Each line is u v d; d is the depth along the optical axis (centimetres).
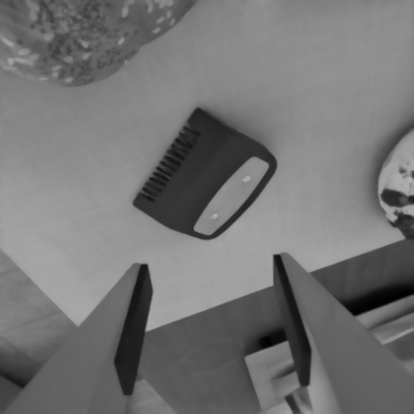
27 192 13.9
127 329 7.4
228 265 20.2
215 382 33.4
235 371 32.9
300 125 15.0
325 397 5.9
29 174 13.4
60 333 155.5
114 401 6.6
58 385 6.0
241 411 40.9
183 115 13.3
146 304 9.0
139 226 16.5
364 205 19.7
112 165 14.0
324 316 6.9
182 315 23.1
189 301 21.9
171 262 18.8
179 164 14.7
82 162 13.6
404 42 13.7
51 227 15.3
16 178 13.4
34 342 155.0
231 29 11.7
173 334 25.7
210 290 21.6
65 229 15.6
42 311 142.7
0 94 11.2
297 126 15.0
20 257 16.4
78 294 18.8
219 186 14.6
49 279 17.7
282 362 29.9
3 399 147.3
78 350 6.7
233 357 30.8
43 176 13.6
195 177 14.2
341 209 19.5
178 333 25.8
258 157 14.2
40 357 163.7
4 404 146.8
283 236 19.7
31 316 143.0
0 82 11.0
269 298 25.9
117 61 9.6
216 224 15.9
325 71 13.6
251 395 38.2
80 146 13.1
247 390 36.9
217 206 15.3
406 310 29.7
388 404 5.1
